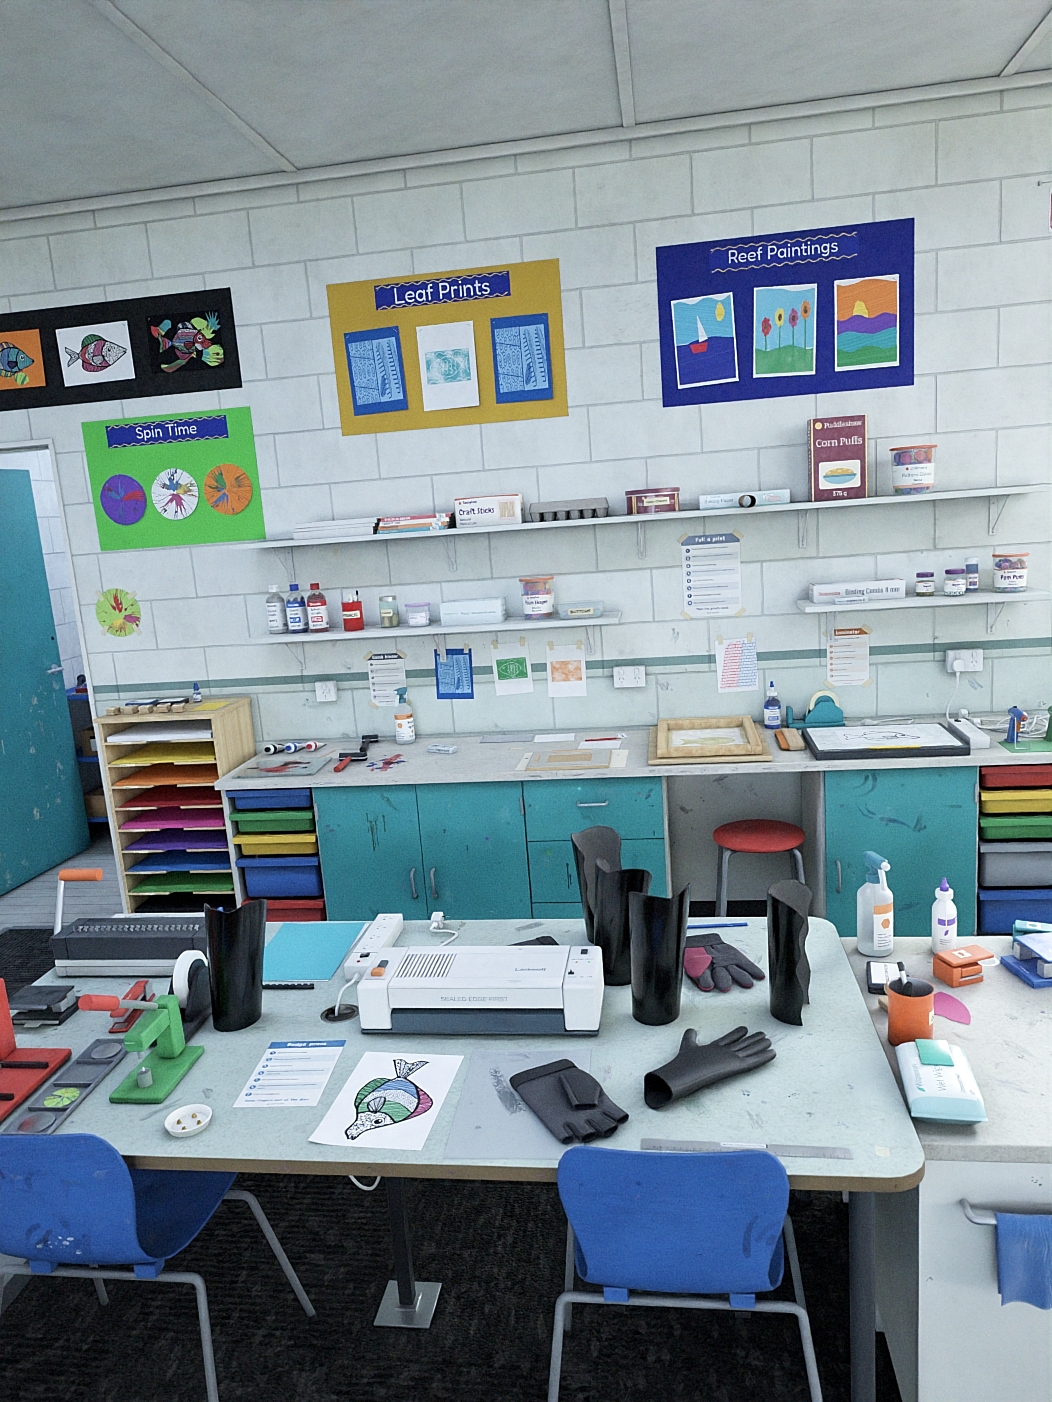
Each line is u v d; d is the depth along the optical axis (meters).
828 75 3.051
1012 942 2.079
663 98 3.132
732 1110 1.579
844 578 3.552
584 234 3.445
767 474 3.518
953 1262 1.531
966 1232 1.518
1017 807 3.125
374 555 3.782
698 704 3.719
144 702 3.895
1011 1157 1.481
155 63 2.646
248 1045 1.889
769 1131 1.520
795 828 3.394
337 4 2.415
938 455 3.425
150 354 3.747
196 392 3.754
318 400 3.694
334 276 3.595
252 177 3.538
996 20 2.766
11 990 3.737
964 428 3.396
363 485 3.734
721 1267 1.467
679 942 1.837
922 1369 1.576
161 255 3.669
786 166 3.312
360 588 3.816
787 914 1.740
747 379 3.462
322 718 3.946
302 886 3.541
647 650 3.705
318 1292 2.156
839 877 3.189
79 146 3.163
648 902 1.816
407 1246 2.065
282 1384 1.931
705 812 3.788
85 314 3.753
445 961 1.958
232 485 3.802
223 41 2.555
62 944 2.223
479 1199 2.409
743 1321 1.997
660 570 3.639
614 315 3.485
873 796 3.155
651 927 1.820
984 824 3.127
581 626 3.723
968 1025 1.808
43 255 3.733
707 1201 1.415
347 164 3.483
